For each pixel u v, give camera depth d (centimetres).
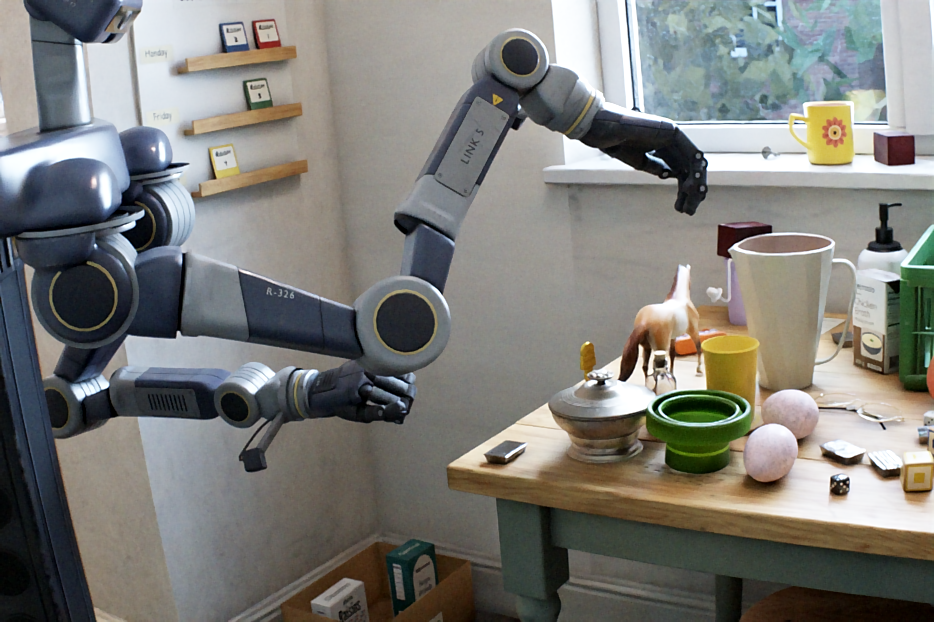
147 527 202.6
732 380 131.8
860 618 138.6
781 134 200.0
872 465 118.1
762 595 203.3
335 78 234.1
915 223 172.6
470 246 224.1
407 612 215.9
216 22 205.6
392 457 248.7
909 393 139.0
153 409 142.7
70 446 211.9
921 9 177.2
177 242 142.4
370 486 252.5
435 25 217.1
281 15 220.0
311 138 231.4
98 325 97.8
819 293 141.9
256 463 130.5
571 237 210.6
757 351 133.5
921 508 105.7
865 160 184.4
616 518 127.2
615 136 116.9
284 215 226.0
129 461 200.7
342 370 132.6
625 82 216.0
